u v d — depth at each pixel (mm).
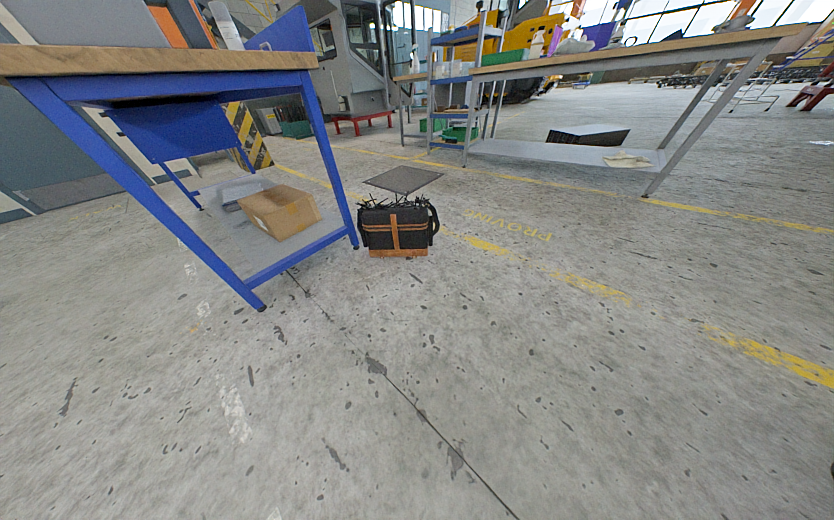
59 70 380
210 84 541
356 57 3428
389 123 4834
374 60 4638
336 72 3641
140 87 466
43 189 2144
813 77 5008
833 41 7066
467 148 2085
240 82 581
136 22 423
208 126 1423
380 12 3396
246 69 561
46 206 2194
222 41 4512
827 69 2869
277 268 894
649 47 1087
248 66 561
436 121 2963
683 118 1512
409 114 5023
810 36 7441
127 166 497
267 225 985
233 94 1195
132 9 415
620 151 1549
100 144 457
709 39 972
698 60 1031
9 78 365
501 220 1345
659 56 1096
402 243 1069
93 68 403
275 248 1004
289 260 923
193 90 524
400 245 1080
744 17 968
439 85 3318
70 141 2149
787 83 5163
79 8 378
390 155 2883
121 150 2401
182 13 694
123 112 1157
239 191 1474
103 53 404
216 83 548
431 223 990
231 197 1393
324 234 1067
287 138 4929
